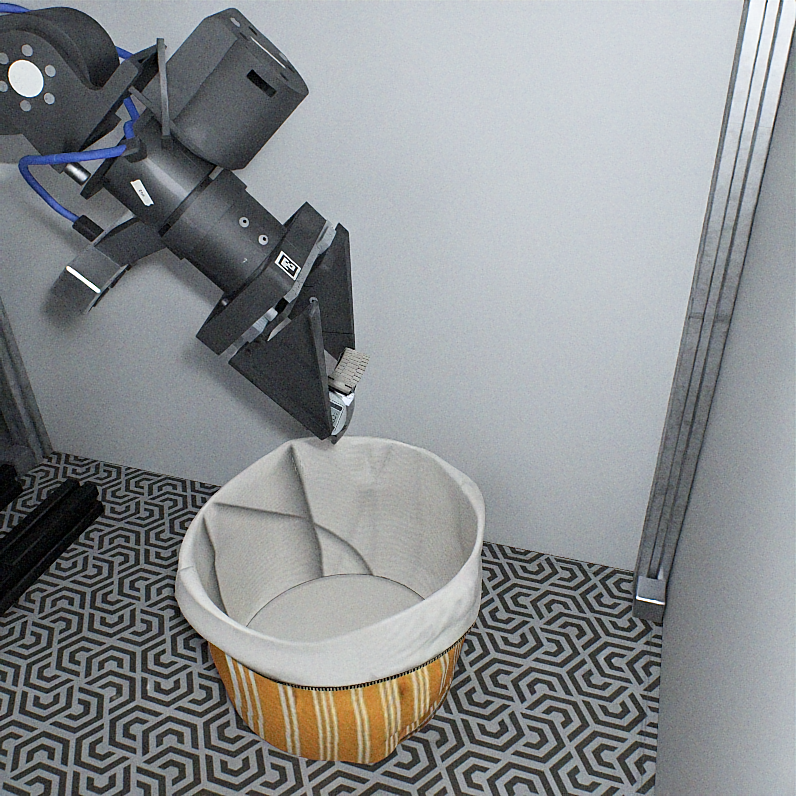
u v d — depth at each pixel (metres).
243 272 0.433
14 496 0.843
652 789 0.536
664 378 0.605
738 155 0.480
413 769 0.557
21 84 0.369
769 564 0.307
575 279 0.586
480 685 0.619
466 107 0.544
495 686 0.618
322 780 0.551
